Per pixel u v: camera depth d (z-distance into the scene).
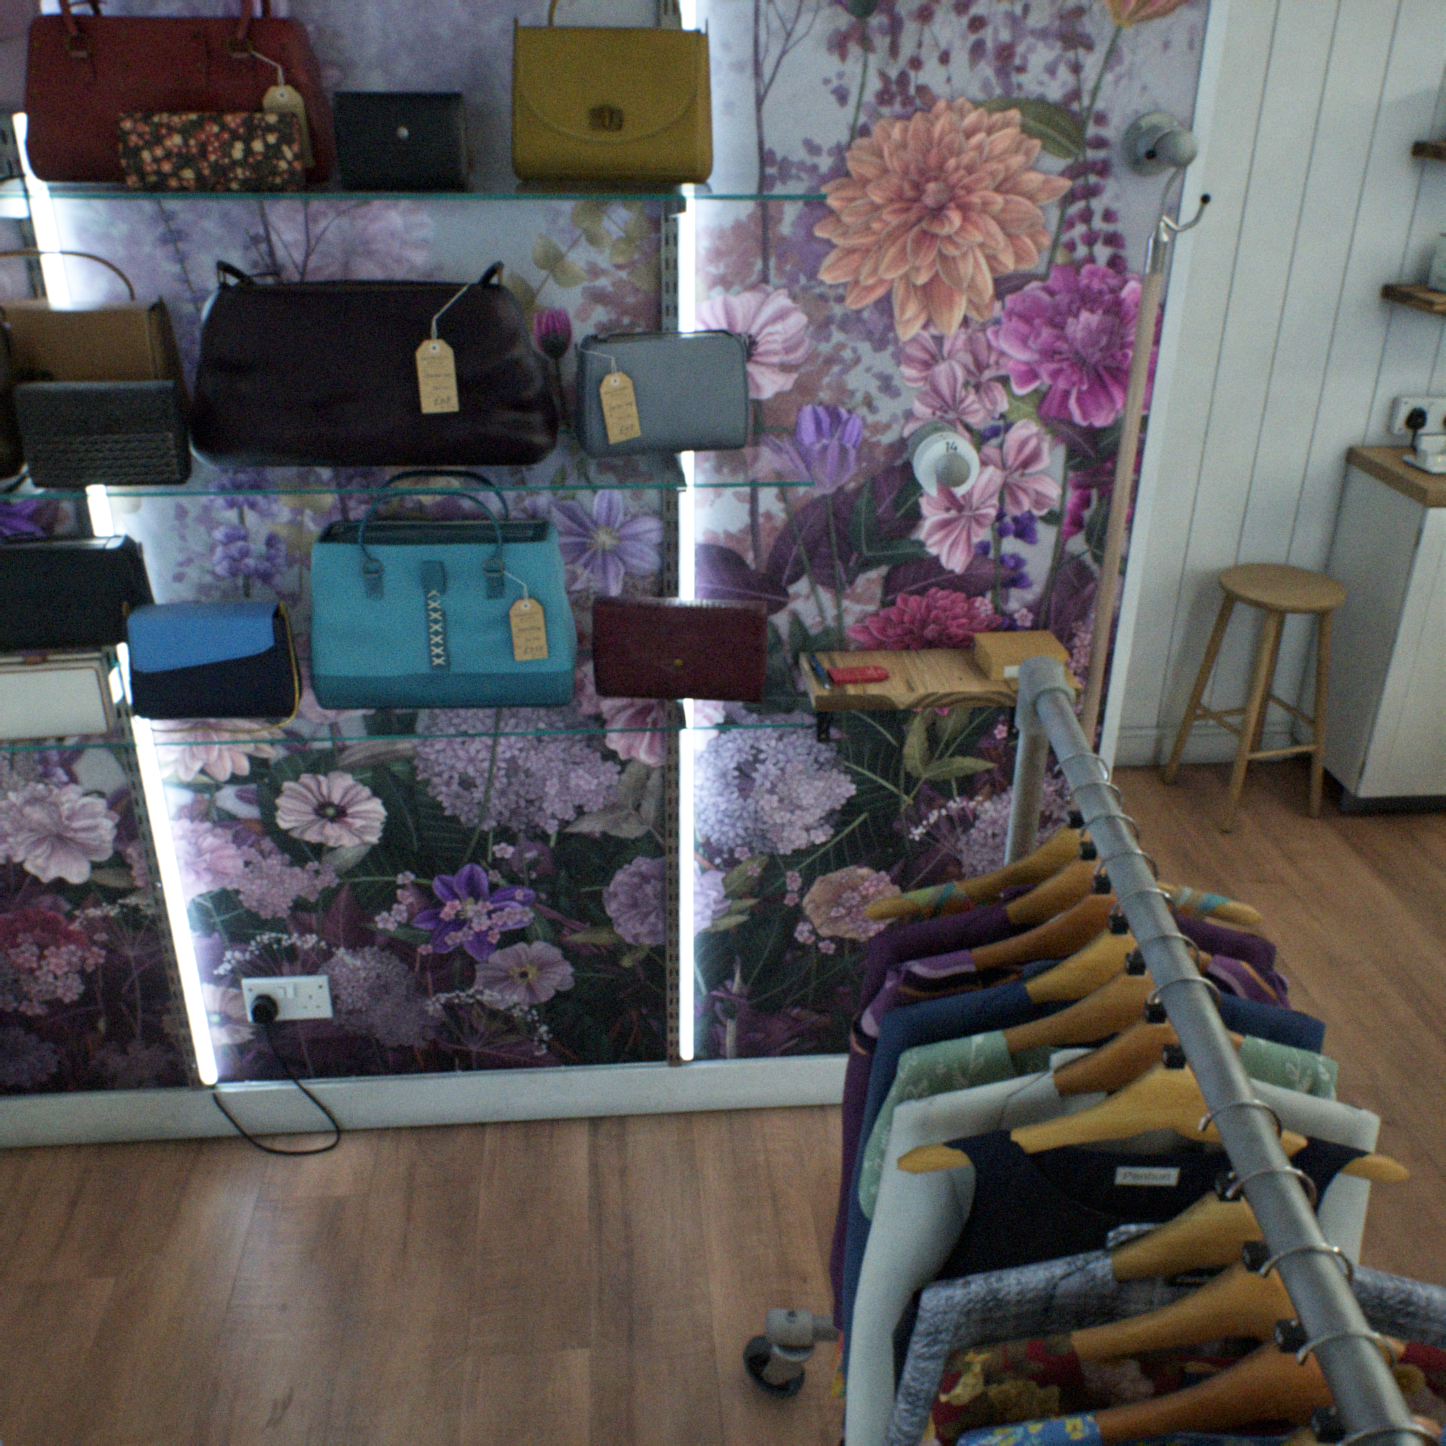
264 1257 2.324
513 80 1.705
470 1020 2.523
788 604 2.218
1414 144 3.242
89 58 1.613
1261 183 3.260
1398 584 3.377
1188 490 3.582
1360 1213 1.202
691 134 1.706
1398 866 3.454
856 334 2.039
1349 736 3.619
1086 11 1.875
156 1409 2.068
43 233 1.869
